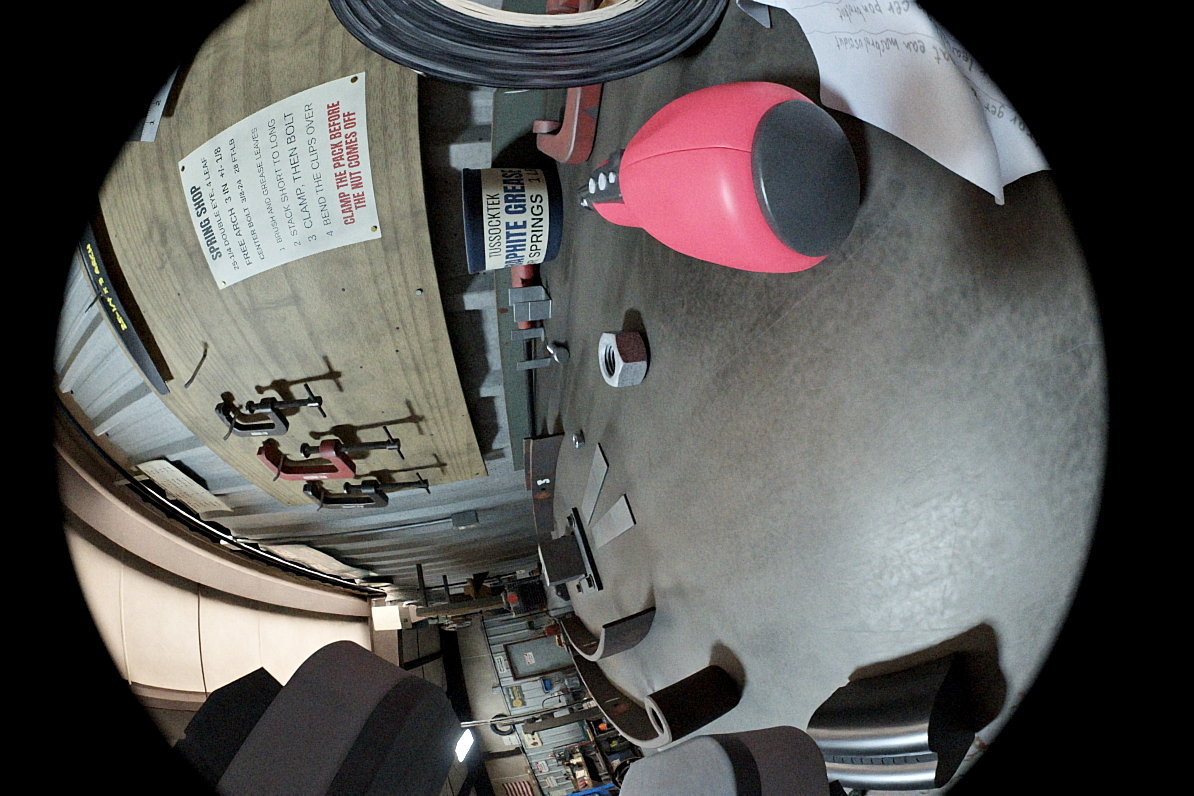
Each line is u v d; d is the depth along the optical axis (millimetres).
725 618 124
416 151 231
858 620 55
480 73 54
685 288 123
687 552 156
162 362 198
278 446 488
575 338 290
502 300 447
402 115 190
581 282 246
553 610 1274
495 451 891
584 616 558
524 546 2052
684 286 123
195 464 448
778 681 84
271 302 279
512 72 56
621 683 359
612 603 327
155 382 190
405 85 163
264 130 114
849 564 62
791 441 85
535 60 54
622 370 162
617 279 183
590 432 296
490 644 6068
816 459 76
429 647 5126
